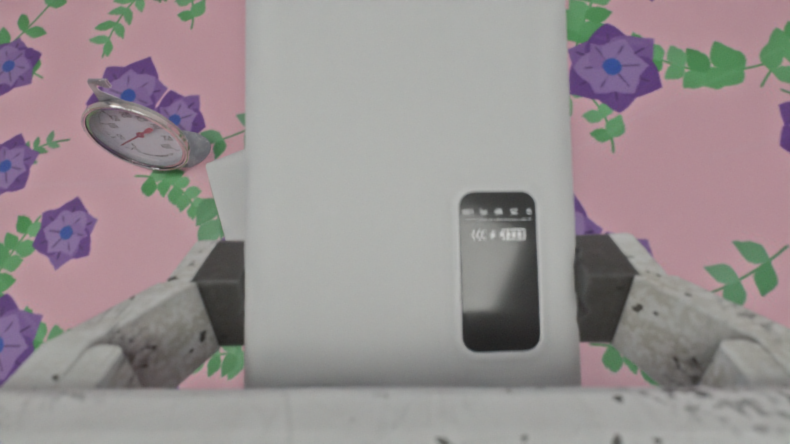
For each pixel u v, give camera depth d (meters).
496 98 0.083
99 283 0.290
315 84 0.081
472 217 0.081
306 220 0.080
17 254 0.301
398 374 0.079
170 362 0.079
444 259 0.081
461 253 0.080
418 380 0.079
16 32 0.350
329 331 0.079
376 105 0.082
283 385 0.078
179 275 0.082
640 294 0.077
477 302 0.080
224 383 0.267
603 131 0.285
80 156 0.316
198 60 0.327
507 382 0.080
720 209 0.266
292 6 0.082
